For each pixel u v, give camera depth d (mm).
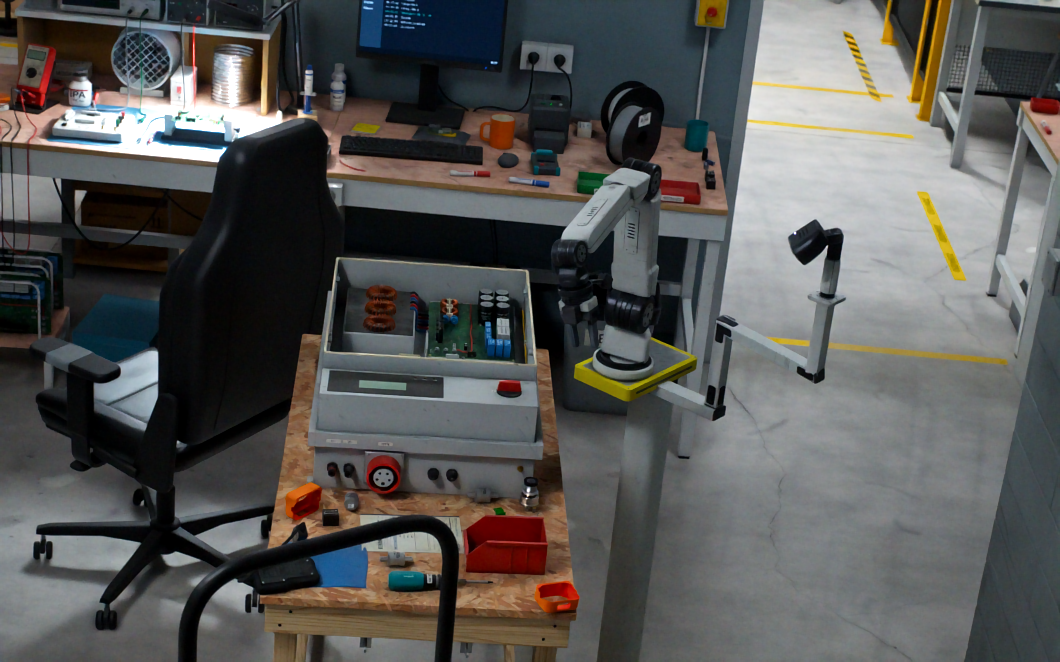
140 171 5778
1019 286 7218
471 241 6631
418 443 4105
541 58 6314
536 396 4141
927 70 9491
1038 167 9067
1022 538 4615
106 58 6376
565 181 5864
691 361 4387
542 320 6744
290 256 4748
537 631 3824
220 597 5181
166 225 6928
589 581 5419
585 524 5702
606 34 6317
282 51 6287
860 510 5927
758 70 10096
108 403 5022
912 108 9733
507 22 6311
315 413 4163
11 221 6562
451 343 4476
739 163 6482
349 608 3776
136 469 4806
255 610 5140
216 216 4535
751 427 6369
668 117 6427
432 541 3995
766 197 8368
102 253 6972
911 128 9434
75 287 6891
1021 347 6865
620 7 6279
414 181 5760
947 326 7272
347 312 4527
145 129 5944
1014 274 7812
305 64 6391
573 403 6345
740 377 6708
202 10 6025
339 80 6230
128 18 6064
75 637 4955
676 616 5296
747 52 6324
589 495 5861
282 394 5017
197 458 4880
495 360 4417
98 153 5755
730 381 6672
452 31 6145
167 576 5250
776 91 9788
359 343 4444
